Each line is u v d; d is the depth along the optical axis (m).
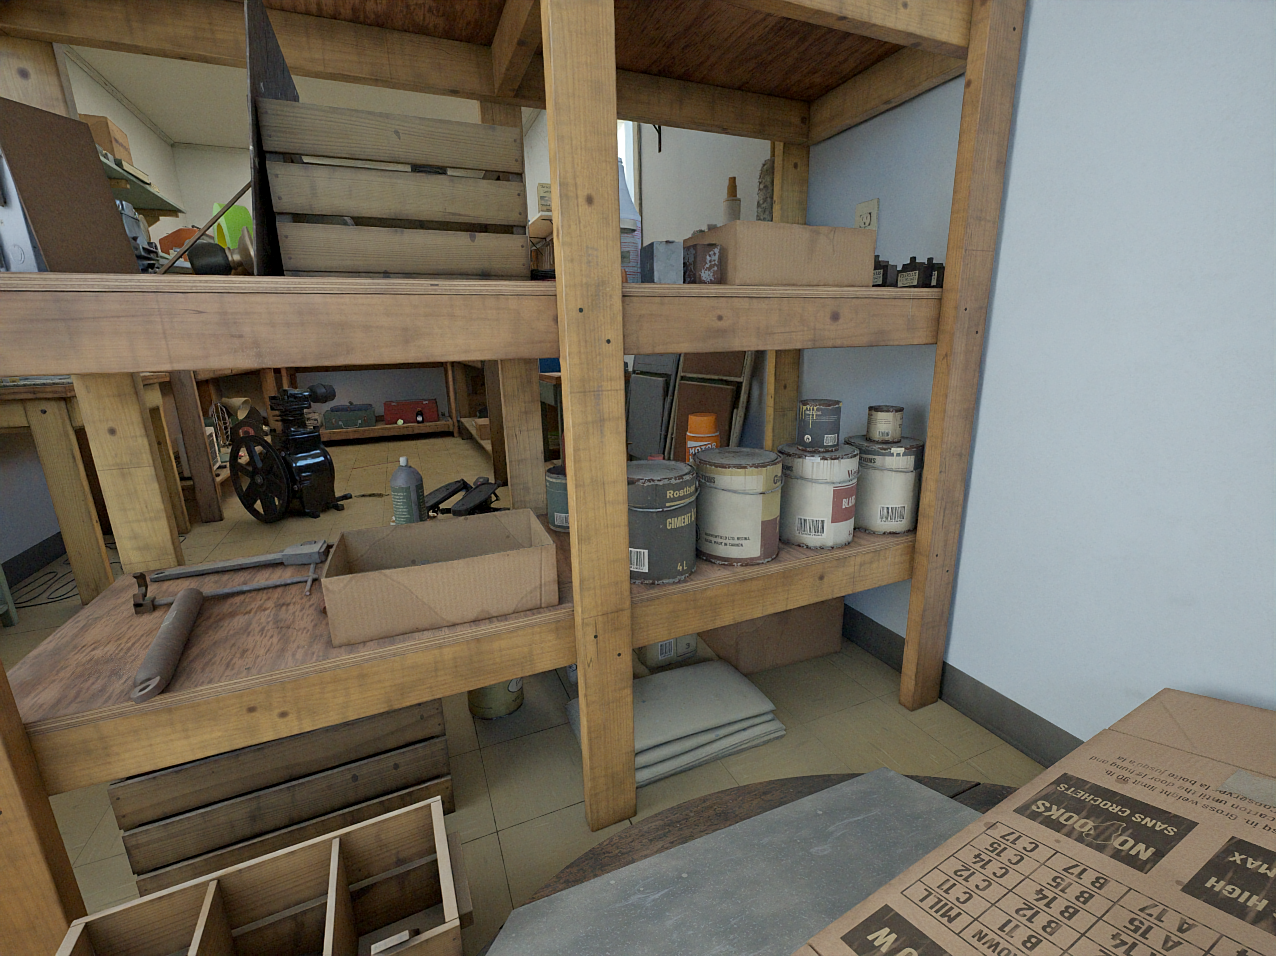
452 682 0.863
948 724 1.241
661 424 2.294
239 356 0.666
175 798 0.831
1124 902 0.531
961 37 0.978
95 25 0.894
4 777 0.634
